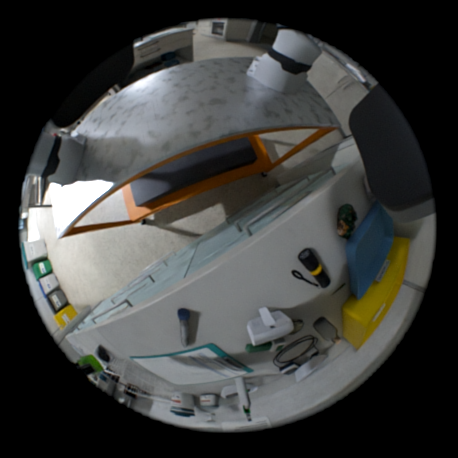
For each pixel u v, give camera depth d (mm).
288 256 229
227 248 362
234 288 223
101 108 192
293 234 226
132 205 818
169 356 221
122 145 229
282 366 271
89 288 1002
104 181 231
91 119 191
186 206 1074
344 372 130
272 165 875
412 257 148
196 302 218
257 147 876
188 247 846
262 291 229
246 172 884
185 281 227
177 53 452
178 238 1088
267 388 258
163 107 230
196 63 215
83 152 207
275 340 240
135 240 1047
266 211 304
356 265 204
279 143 1108
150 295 342
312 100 266
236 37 664
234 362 234
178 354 223
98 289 1022
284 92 251
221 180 871
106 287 1036
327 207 231
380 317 202
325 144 1163
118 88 392
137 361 214
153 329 214
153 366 221
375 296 186
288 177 875
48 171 91
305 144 499
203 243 656
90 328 201
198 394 264
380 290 182
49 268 749
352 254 215
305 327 256
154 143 239
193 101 237
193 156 743
